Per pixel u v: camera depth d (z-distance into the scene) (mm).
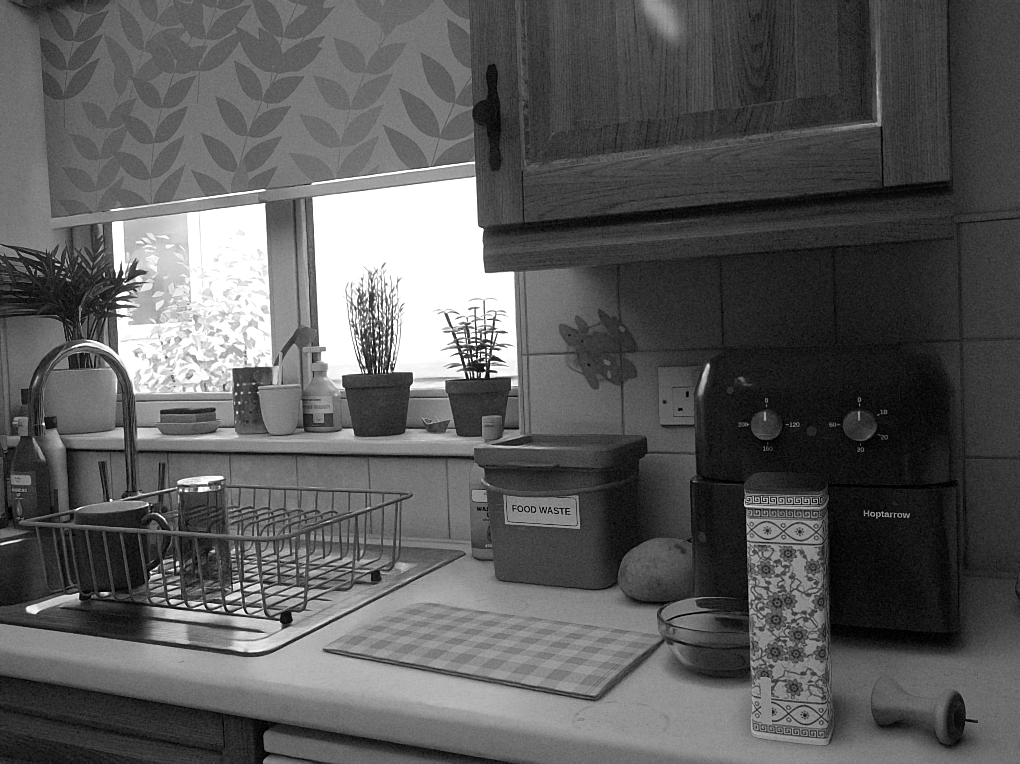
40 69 2004
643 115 993
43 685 1034
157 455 1739
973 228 1149
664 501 1331
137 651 989
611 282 1349
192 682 914
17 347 1938
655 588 1076
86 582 1168
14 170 1940
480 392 1498
